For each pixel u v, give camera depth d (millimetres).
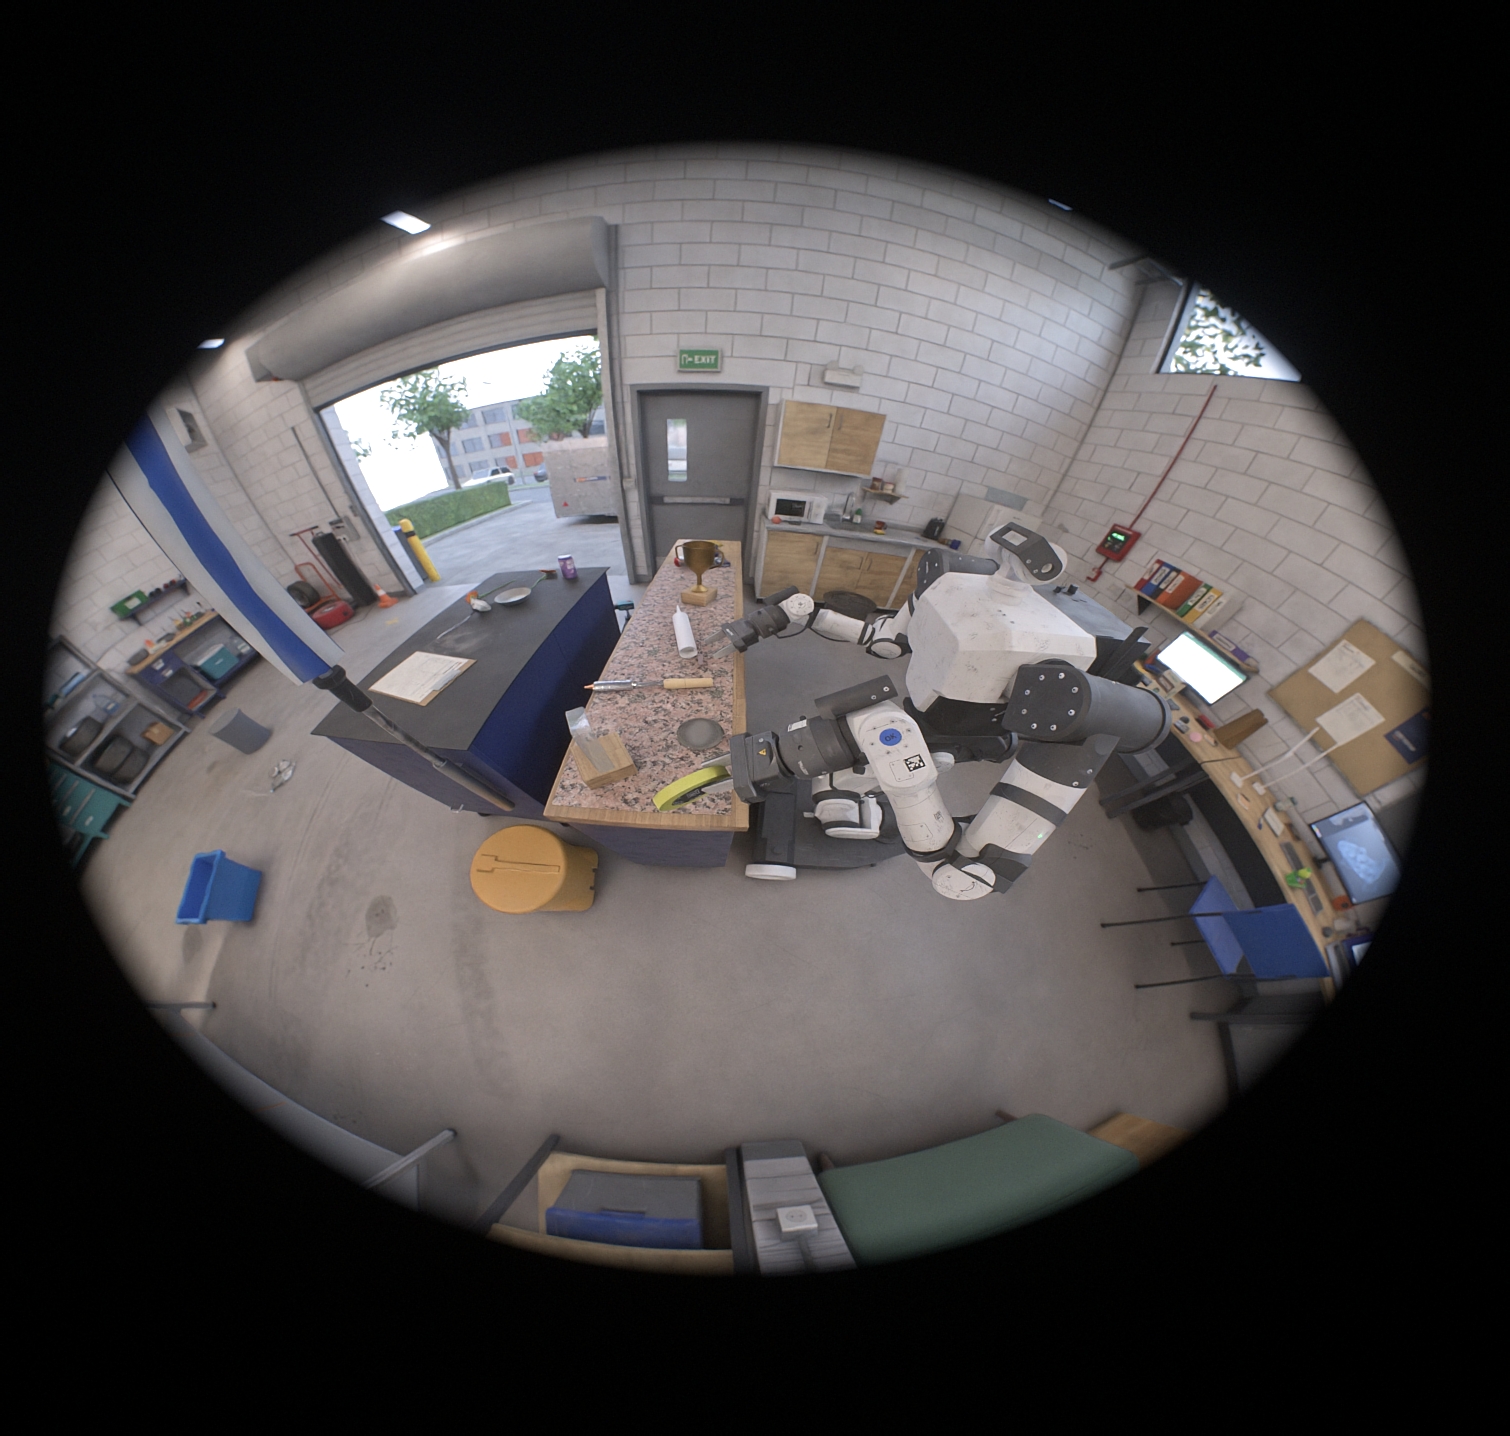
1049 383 1280
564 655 1109
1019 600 349
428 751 595
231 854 795
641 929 1043
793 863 1132
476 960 848
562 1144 379
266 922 651
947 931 1043
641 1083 605
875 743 326
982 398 1543
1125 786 1585
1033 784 277
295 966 576
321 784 1262
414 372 1147
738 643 779
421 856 1114
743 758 417
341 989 592
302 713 1628
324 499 1862
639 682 762
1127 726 216
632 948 984
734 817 554
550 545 4389
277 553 2095
